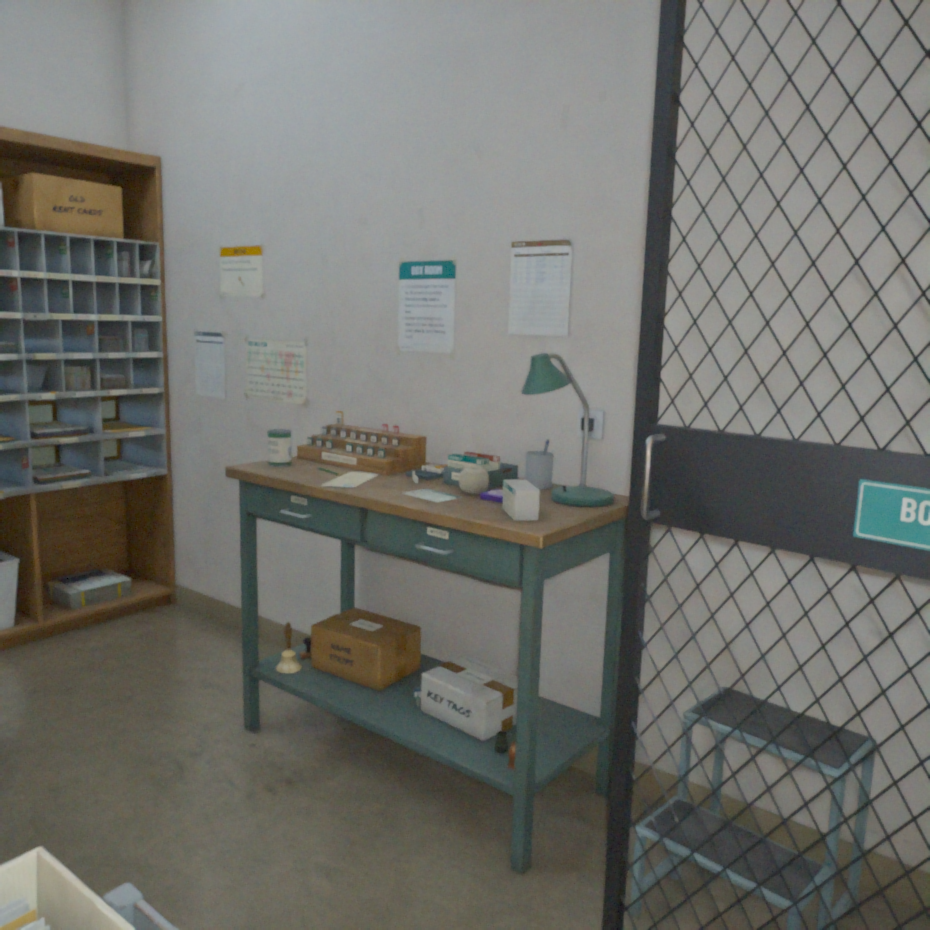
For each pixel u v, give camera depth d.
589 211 2.296
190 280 3.514
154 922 0.697
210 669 3.176
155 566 3.916
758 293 2.033
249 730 2.708
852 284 1.898
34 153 3.289
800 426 2.008
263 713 2.836
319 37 2.869
